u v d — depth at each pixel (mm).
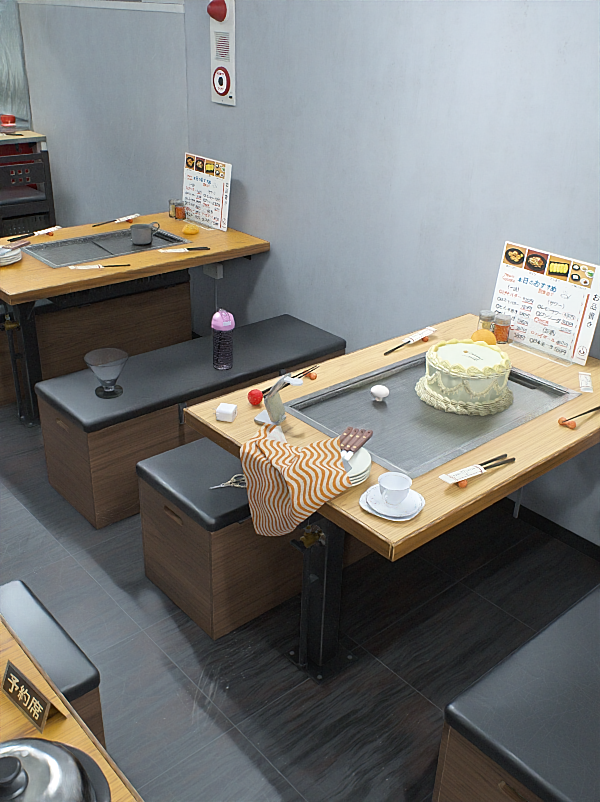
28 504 2887
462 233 2736
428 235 2852
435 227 2818
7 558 2611
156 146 4024
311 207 3278
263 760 1950
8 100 5591
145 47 3855
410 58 2697
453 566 2644
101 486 2702
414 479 1808
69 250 3364
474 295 2772
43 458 3174
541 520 2825
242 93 3406
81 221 4884
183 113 3770
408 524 1652
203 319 4143
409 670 2227
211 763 1938
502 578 2596
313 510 1732
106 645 2277
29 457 3177
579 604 1857
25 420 3432
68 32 4369
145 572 2542
